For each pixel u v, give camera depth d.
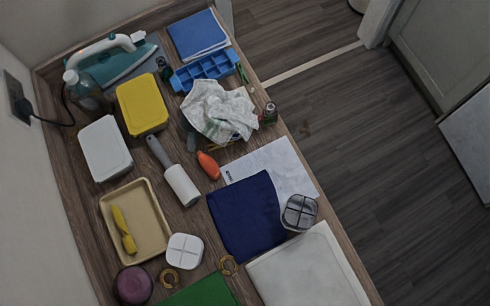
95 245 0.826
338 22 2.126
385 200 1.771
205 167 0.869
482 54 1.319
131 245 0.816
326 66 2.023
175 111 0.955
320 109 1.937
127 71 0.974
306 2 2.179
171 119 0.948
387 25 1.839
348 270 0.812
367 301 0.786
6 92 0.705
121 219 0.838
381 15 1.757
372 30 1.910
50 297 0.545
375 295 0.794
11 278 0.463
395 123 1.905
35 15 0.763
